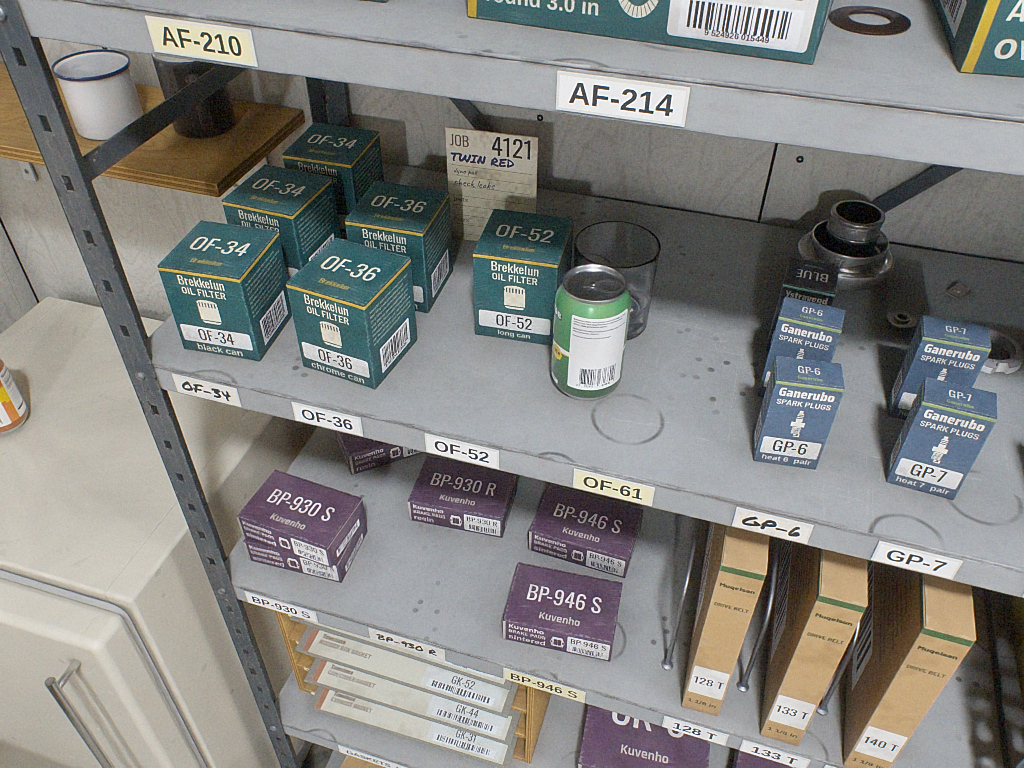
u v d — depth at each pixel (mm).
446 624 1024
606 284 732
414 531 1127
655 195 1055
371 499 1167
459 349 842
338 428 796
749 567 770
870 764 883
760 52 509
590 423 766
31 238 1472
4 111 1118
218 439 1238
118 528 1118
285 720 1311
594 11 530
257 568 1083
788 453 718
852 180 969
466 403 785
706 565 999
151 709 1131
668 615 1034
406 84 549
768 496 703
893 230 992
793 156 972
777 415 693
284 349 841
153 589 1077
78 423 1261
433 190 878
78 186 696
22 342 1400
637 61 509
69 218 724
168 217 1339
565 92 518
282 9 572
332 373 810
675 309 891
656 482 714
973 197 940
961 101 467
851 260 884
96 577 1062
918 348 720
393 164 1123
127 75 1039
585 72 508
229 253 791
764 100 486
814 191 990
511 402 786
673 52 519
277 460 1321
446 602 1047
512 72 522
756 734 926
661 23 520
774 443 714
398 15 565
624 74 502
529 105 532
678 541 1116
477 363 827
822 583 757
